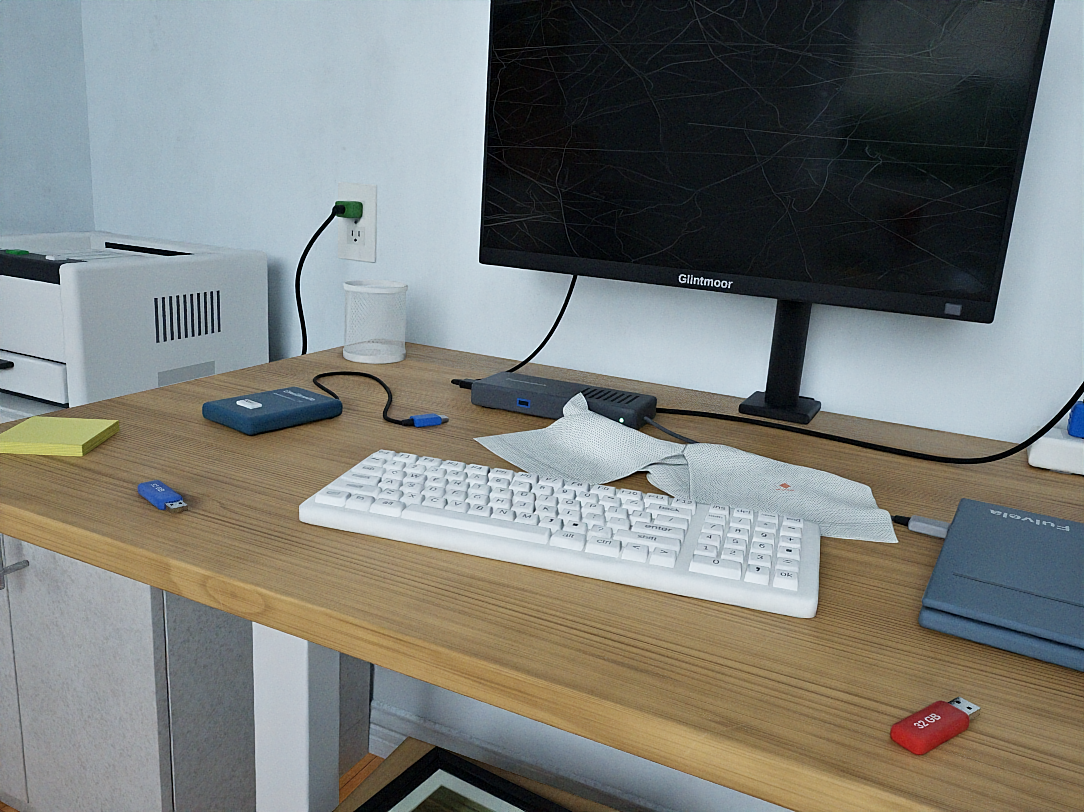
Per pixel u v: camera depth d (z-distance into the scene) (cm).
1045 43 75.4
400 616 52.0
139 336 116.6
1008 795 39.9
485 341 130.3
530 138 97.5
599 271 97.1
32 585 115.6
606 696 45.4
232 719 122.0
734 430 95.4
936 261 82.2
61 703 118.0
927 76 79.6
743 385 114.7
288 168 139.7
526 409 95.1
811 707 45.6
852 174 83.9
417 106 127.5
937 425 105.4
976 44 77.4
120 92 152.2
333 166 135.9
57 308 109.1
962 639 53.6
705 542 60.3
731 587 55.7
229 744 122.3
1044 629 50.9
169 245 137.3
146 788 113.5
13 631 119.6
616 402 92.5
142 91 149.9
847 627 54.2
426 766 110.8
